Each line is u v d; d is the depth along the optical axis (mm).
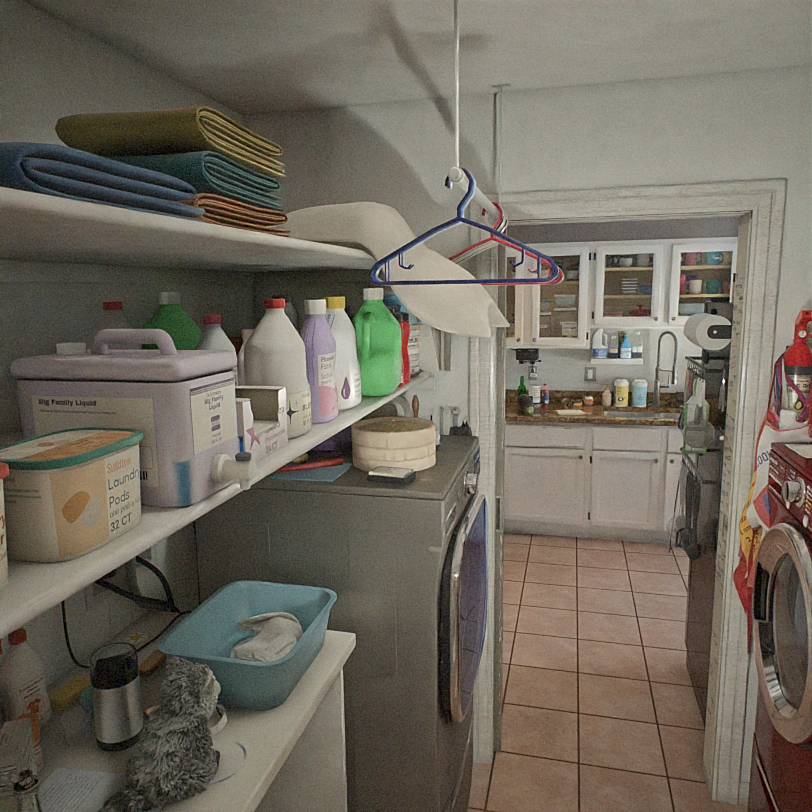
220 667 1450
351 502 1783
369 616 1825
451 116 2244
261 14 1545
